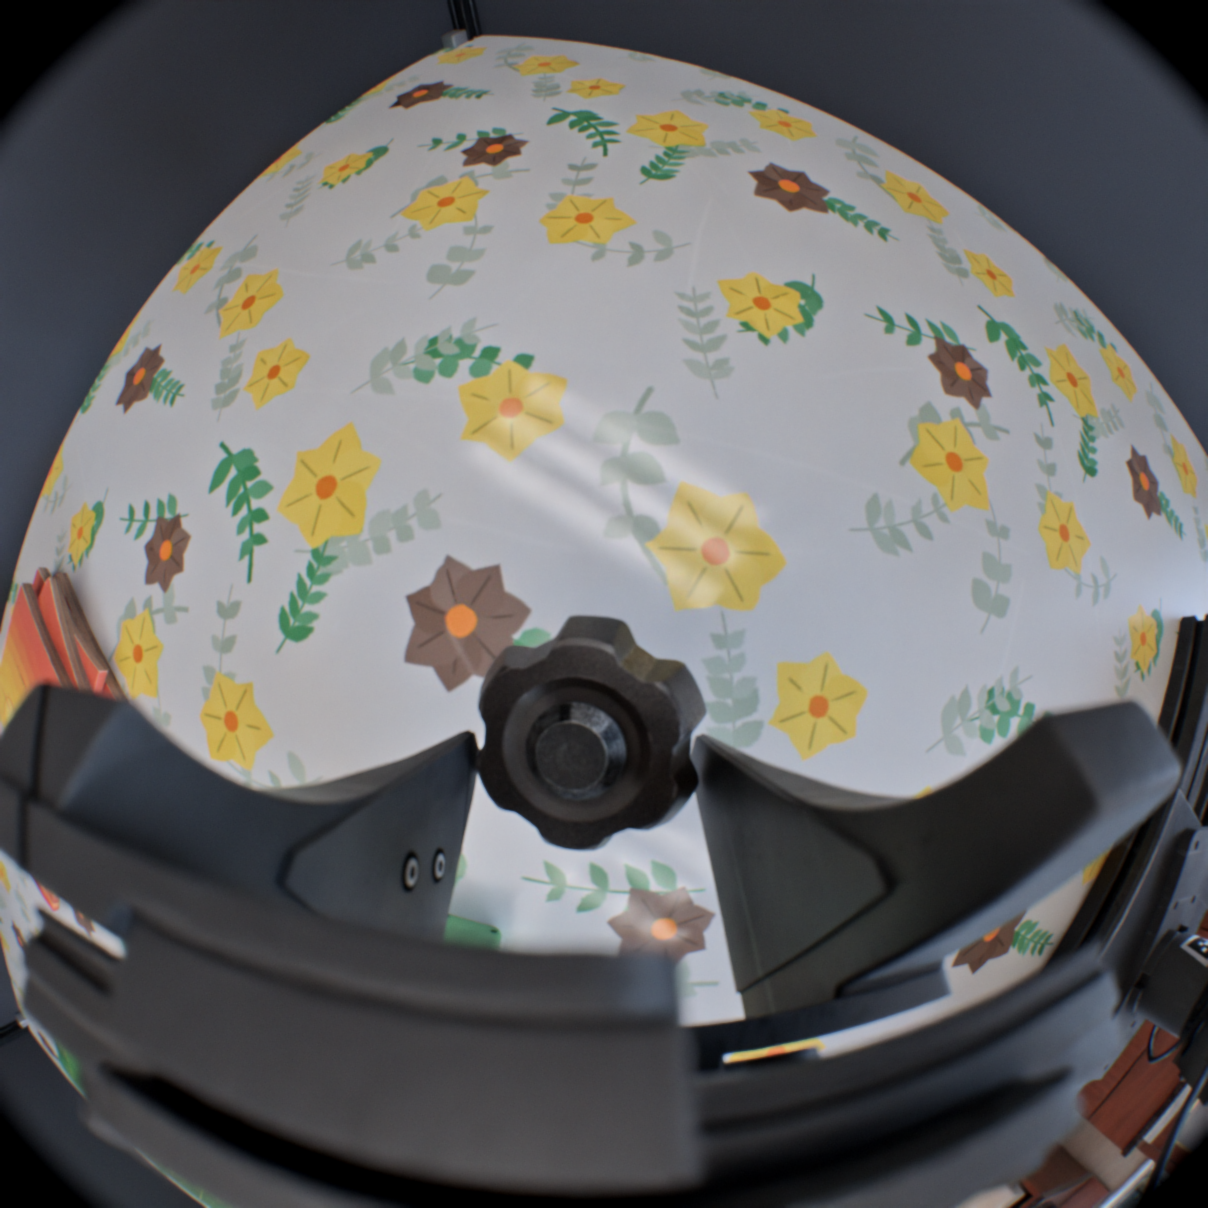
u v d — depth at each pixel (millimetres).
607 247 213
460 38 234
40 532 205
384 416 206
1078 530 201
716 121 225
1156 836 144
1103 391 209
